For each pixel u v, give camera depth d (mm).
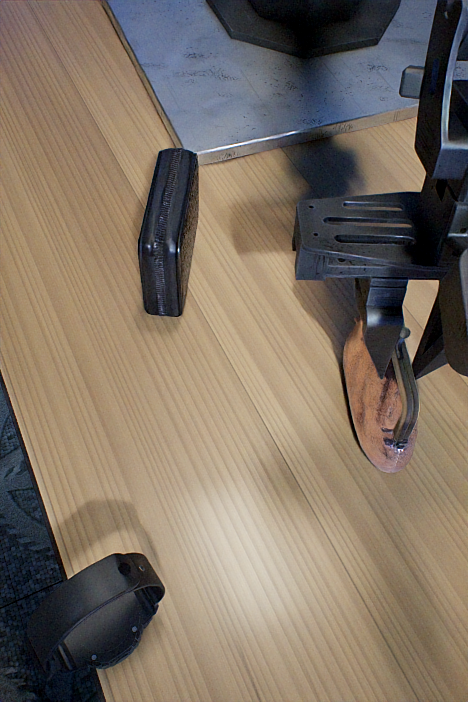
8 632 1077
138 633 375
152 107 674
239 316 522
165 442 456
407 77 294
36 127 648
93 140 640
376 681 375
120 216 582
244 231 577
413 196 359
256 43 716
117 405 472
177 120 638
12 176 607
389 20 743
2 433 1282
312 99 665
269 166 628
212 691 369
